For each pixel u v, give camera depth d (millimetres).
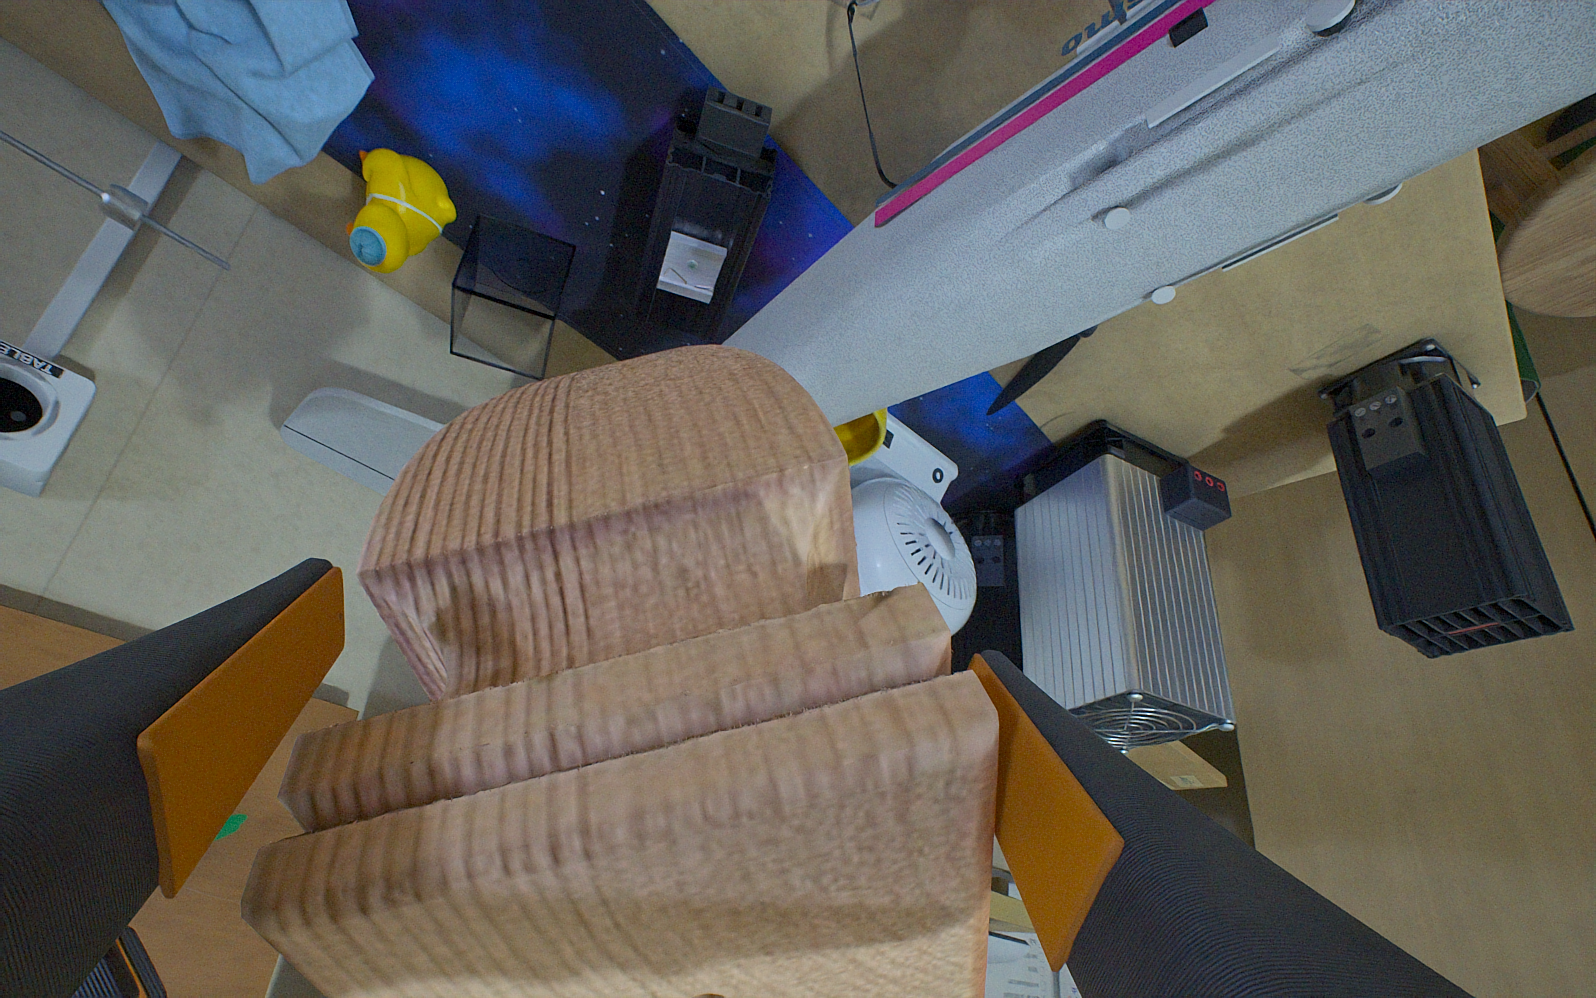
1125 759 88
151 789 66
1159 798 81
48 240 535
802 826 82
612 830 79
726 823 80
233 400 592
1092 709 676
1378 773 1259
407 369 701
